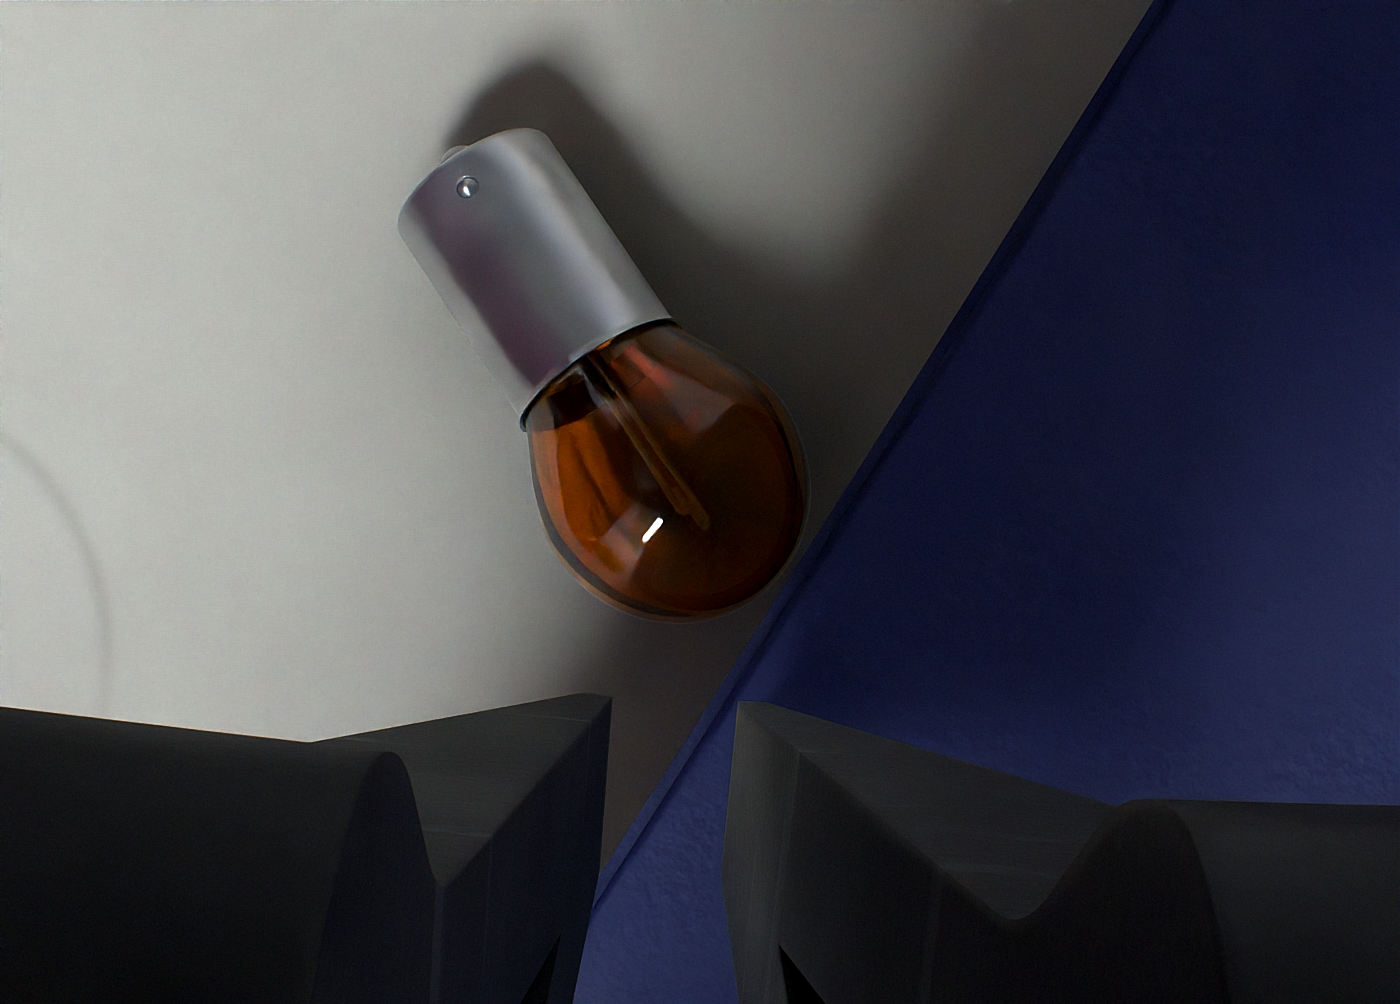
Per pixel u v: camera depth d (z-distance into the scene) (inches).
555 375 8.12
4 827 2.37
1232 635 5.67
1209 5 5.70
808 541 8.70
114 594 8.98
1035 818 3.96
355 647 8.87
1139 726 5.67
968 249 8.70
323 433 8.93
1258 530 5.67
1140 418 5.69
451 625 8.83
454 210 8.28
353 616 8.87
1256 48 5.69
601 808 5.23
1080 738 5.68
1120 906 2.70
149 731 2.55
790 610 5.72
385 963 2.70
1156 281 5.69
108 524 9.00
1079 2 8.71
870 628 5.71
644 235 8.84
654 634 8.74
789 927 4.54
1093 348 5.70
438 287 8.44
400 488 8.88
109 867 2.35
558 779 4.32
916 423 5.71
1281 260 5.68
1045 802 4.13
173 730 2.57
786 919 4.58
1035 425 5.70
